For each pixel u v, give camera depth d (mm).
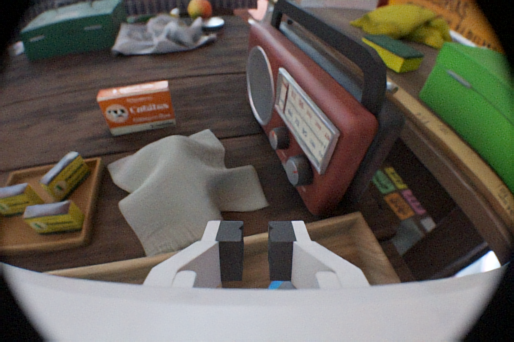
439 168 262
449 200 300
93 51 566
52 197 252
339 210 275
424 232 742
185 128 365
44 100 410
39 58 538
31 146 325
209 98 425
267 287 209
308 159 236
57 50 541
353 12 698
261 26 306
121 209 245
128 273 194
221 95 434
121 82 455
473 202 224
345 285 61
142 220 241
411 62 399
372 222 266
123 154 321
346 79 218
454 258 281
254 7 1569
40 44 515
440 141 265
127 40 532
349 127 172
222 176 258
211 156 308
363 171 219
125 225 250
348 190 243
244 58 547
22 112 383
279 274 88
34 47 514
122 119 332
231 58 544
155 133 354
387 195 842
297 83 226
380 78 168
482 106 251
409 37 553
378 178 894
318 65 234
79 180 273
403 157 374
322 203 238
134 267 189
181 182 240
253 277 215
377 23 507
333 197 232
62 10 572
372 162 210
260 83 320
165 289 51
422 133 287
